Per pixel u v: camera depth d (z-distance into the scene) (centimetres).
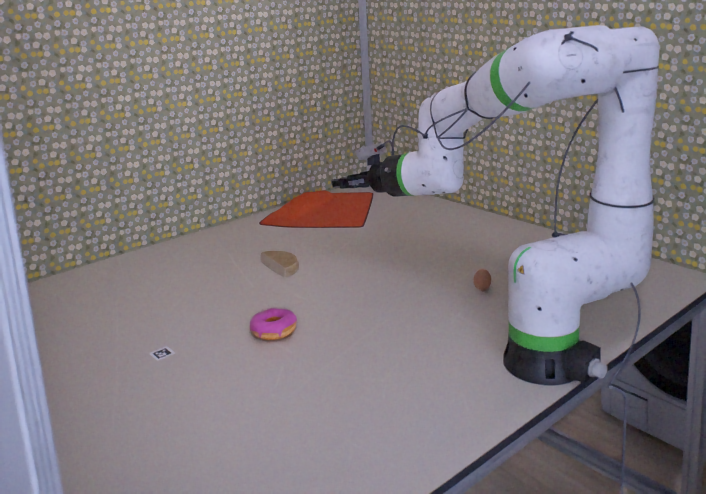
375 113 260.5
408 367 142.0
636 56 127.1
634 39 127.8
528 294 131.7
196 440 123.1
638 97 129.8
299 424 126.0
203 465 116.7
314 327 159.8
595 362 131.1
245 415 129.3
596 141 192.8
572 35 123.0
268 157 237.3
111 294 182.0
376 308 167.2
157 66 206.8
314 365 144.5
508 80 128.0
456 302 168.1
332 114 252.8
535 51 121.2
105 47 196.0
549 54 120.0
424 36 234.2
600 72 123.4
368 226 220.2
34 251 191.5
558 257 131.8
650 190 136.2
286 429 124.8
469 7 217.4
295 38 237.4
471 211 228.7
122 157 203.9
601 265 133.5
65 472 116.8
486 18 213.3
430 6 229.6
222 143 224.9
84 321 168.3
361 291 176.3
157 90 207.9
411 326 158.0
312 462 116.1
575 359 131.1
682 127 173.9
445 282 178.9
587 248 134.6
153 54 205.4
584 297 133.3
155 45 205.4
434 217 225.0
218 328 161.6
